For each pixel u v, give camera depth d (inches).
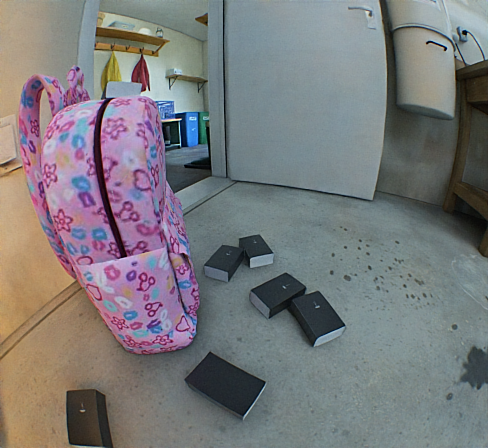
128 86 11.08
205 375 10.35
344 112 32.97
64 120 6.74
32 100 6.26
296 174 42.86
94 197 8.00
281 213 33.33
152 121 9.47
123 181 8.44
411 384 8.58
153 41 78.86
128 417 7.89
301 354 12.76
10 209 10.60
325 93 32.66
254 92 37.84
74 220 7.83
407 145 37.16
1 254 9.91
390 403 7.94
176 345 12.40
